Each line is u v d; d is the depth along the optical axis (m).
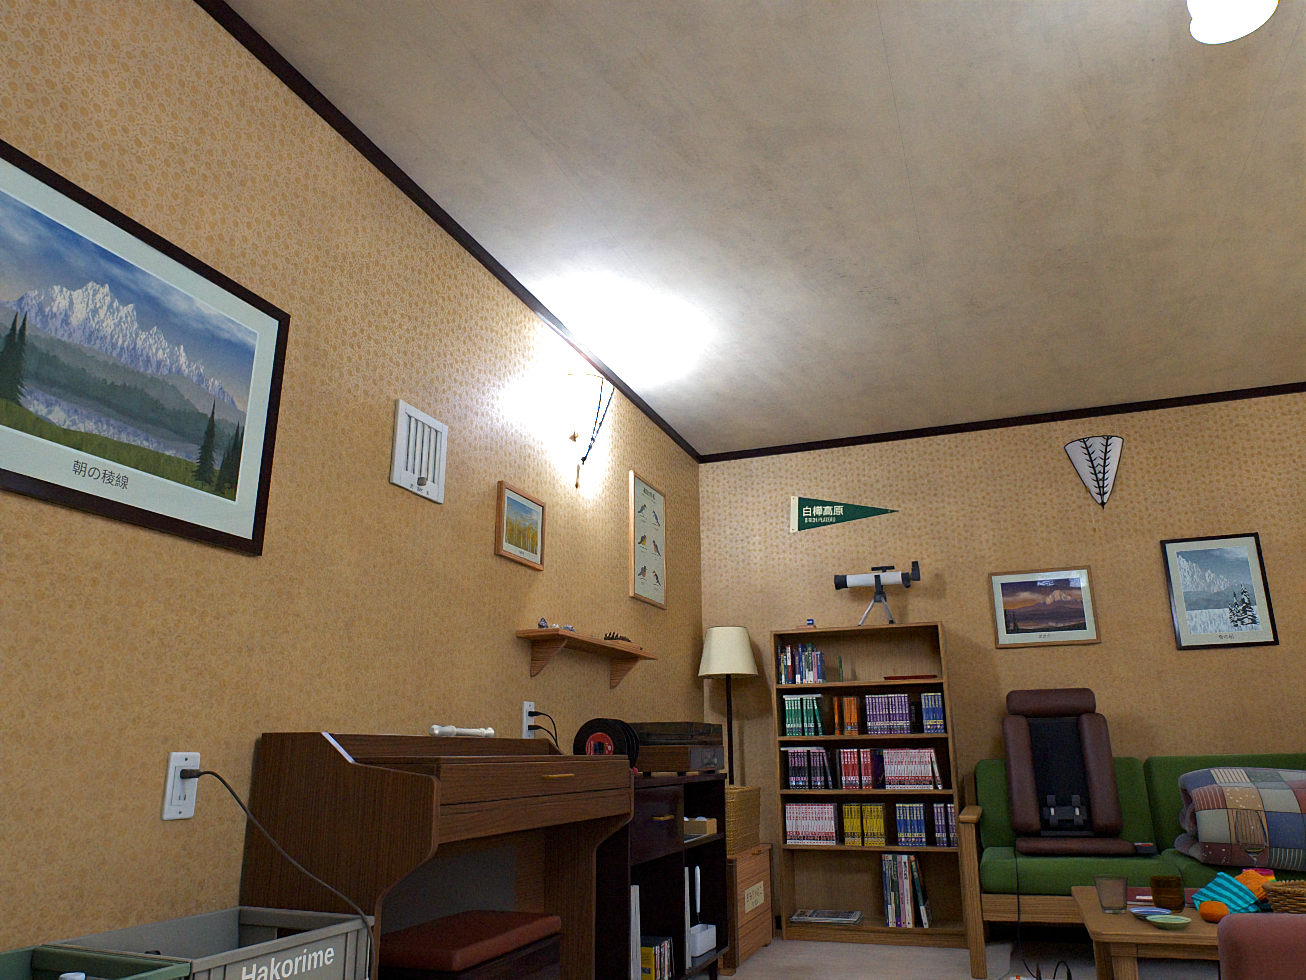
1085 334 3.604
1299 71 2.181
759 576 4.758
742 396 4.211
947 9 2.005
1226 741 3.839
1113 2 1.981
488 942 1.802
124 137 1.702
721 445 4.880
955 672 4.298
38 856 1.404
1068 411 4.411
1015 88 2.249
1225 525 4.059
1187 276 3.158
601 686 3.505
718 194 2.681
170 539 1.712
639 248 2.967
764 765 4.493
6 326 1.434
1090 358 3.827
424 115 2.331
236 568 1.858
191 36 1.884
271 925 1.660
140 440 1.654
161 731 1.645
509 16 2.017
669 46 2.110
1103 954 2.677
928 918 3.903
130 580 1.620
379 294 2.424
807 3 1.988
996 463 4.488
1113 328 3.552
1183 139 2.437
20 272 1.465
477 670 2.684
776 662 4.392
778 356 3.789
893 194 2.686
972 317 3.457
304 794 1.771
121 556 1.608
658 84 2.233
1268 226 2.848
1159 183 2.631
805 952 3.759
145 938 1.501
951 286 3.224
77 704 1.497
